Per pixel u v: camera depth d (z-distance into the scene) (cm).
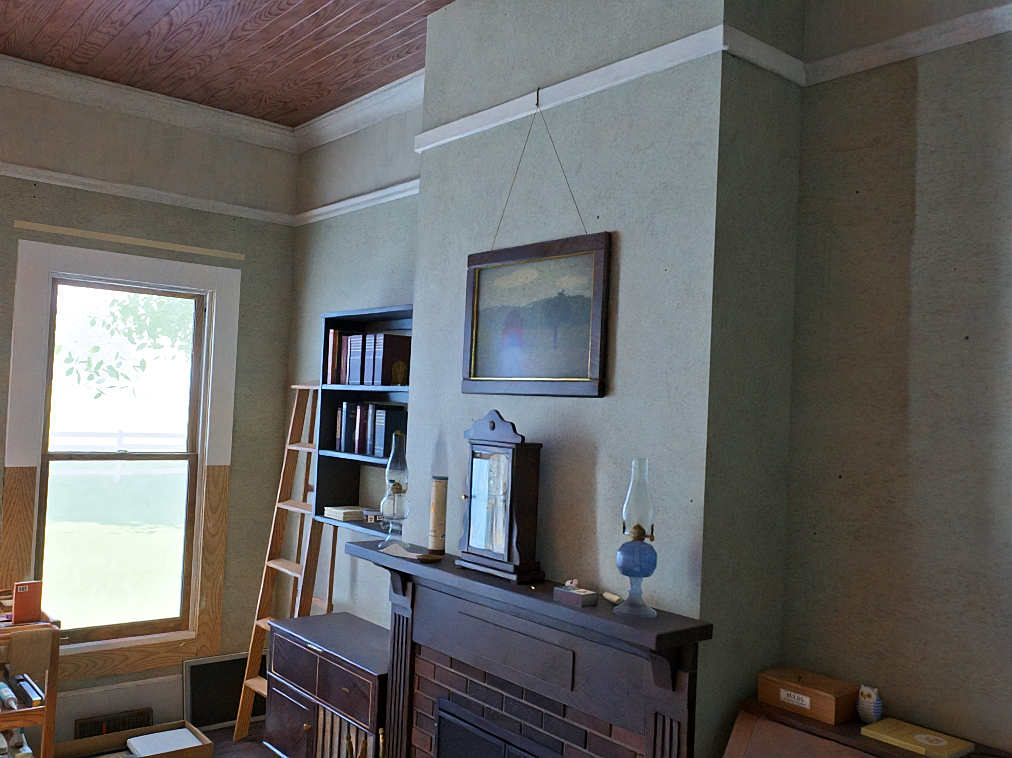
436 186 358.4
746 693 261.9
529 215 313.2
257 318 528.2
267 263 531.9
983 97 235.6
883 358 252.9
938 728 235.8
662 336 263.7
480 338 328.6
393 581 355.4
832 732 226.3
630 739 263.1
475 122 336.8
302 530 501.6
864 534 254.4
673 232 262.6
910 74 251.2
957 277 238.3
